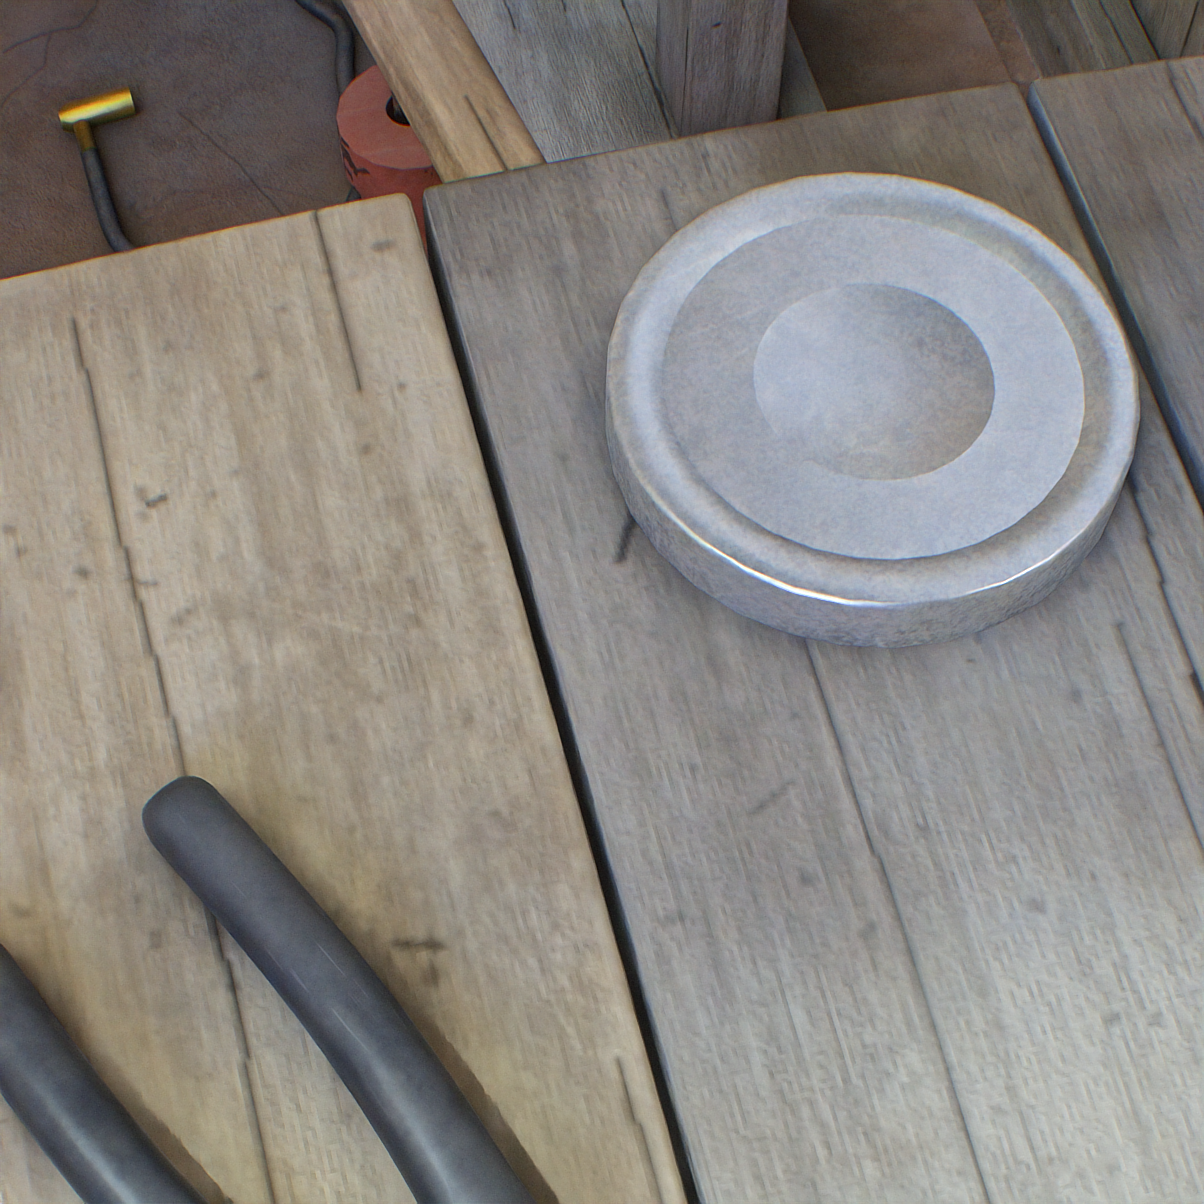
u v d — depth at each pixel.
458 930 0.345
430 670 0.359
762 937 0.344
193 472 0.371
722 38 1.028
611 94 1.111
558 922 0.345
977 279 0.369
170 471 0.371
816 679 0.358
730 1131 0.334
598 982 0.342
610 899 0.360
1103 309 0.365
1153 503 0.369
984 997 0.341
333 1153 0.334
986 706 0.357
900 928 0.345
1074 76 0.399
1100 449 0.357
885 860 0.348
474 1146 0.319
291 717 0.357
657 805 0.351
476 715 0.356
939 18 1.179
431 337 0.380
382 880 0.348
